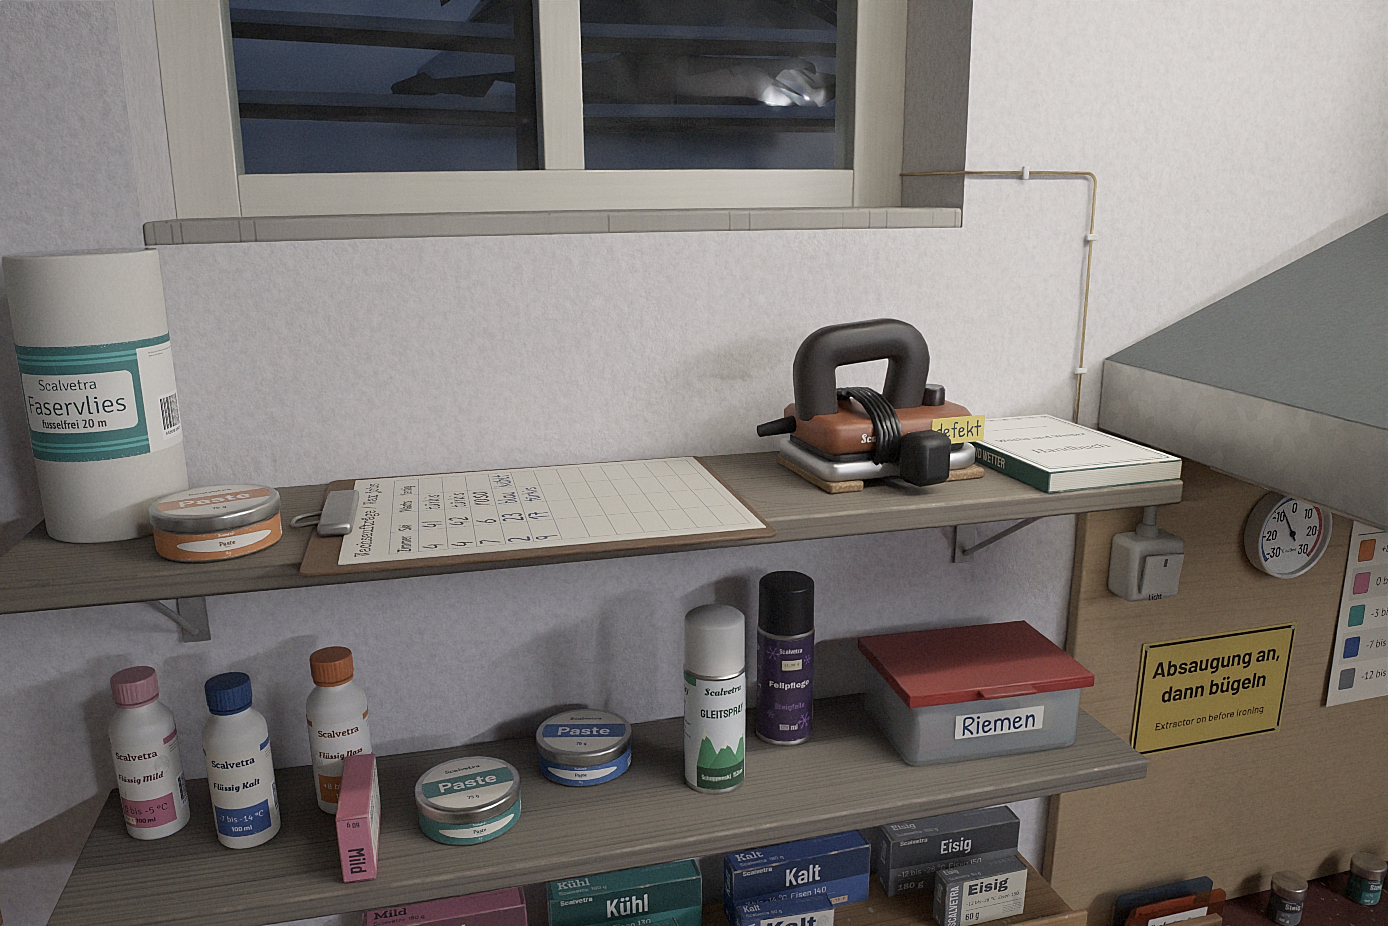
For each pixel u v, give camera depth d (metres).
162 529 0.685
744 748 0.894
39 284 0.677
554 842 0.819
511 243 0.867
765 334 0.944
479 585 0.935
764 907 0.988
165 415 0.743
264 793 0.807
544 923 1.041
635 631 0.985
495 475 0.879
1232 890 1.257
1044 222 0.987
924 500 0.812
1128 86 0.974
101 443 0.710
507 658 0.959
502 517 0.765
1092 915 1.205
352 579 0.703
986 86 0.938
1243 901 1.265
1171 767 1.177
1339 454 0.770
